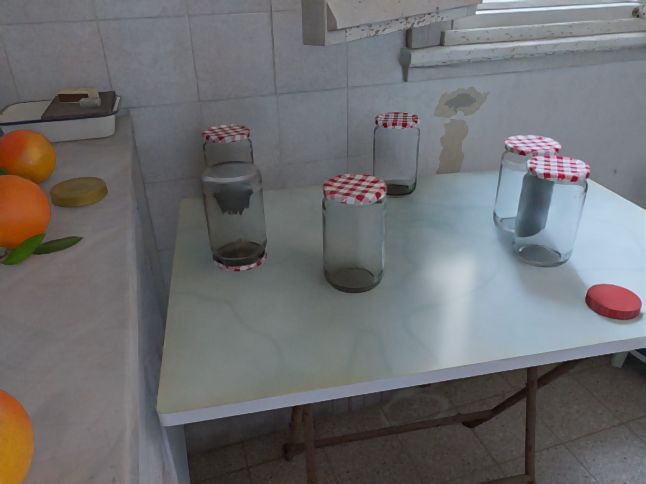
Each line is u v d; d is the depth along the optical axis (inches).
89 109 31.93
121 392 13.32
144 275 35.43
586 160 54.23
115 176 26.94
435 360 23.56
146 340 28.89
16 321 16.08
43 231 19.75
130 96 37.16
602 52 47.75
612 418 57.76
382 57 41.82
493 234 34.16
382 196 26.18
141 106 37.70
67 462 11.47
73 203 23.53
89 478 11.10
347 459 53.73
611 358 66.32
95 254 19.71
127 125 35.45
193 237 34.67
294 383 22.46
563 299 27.54
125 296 17.18
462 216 36.63
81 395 13.25
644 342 24.97
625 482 50.74
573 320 25.93
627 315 25.72
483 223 35.60
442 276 29.77
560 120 50.77
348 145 44.41
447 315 26.51
